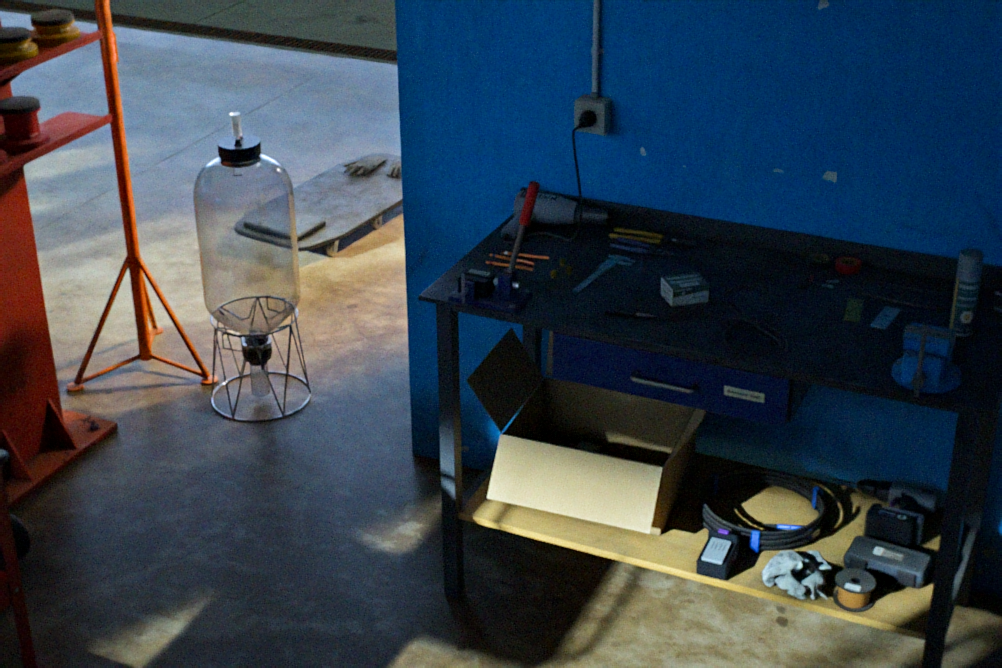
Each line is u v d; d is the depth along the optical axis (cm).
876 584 350.2
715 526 367.9
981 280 354.4
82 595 394.6
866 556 354.8
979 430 364.2
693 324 338.6
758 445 402.0
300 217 584.9
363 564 405.4
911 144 350.8
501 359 389.6
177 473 446.4
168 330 528.6
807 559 358.8
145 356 501.6
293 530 419.8
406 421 471.7
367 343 518.4
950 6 334.3
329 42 837.9
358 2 911.1
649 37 367.8
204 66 800.1
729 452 406.8
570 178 393.2
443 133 404.2
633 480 363.2
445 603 390.0
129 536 418.0
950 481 317.1
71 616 386.8
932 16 336.9
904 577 349.7
